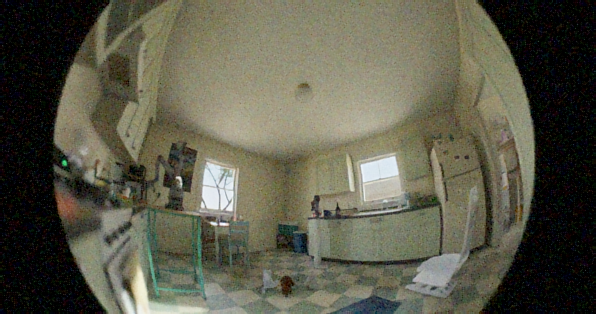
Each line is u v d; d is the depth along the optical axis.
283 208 4.228
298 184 4.226
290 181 4.472
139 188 1.417
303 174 4.193
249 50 1.279
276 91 1.915
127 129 0.738
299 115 2.446
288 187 4.466
